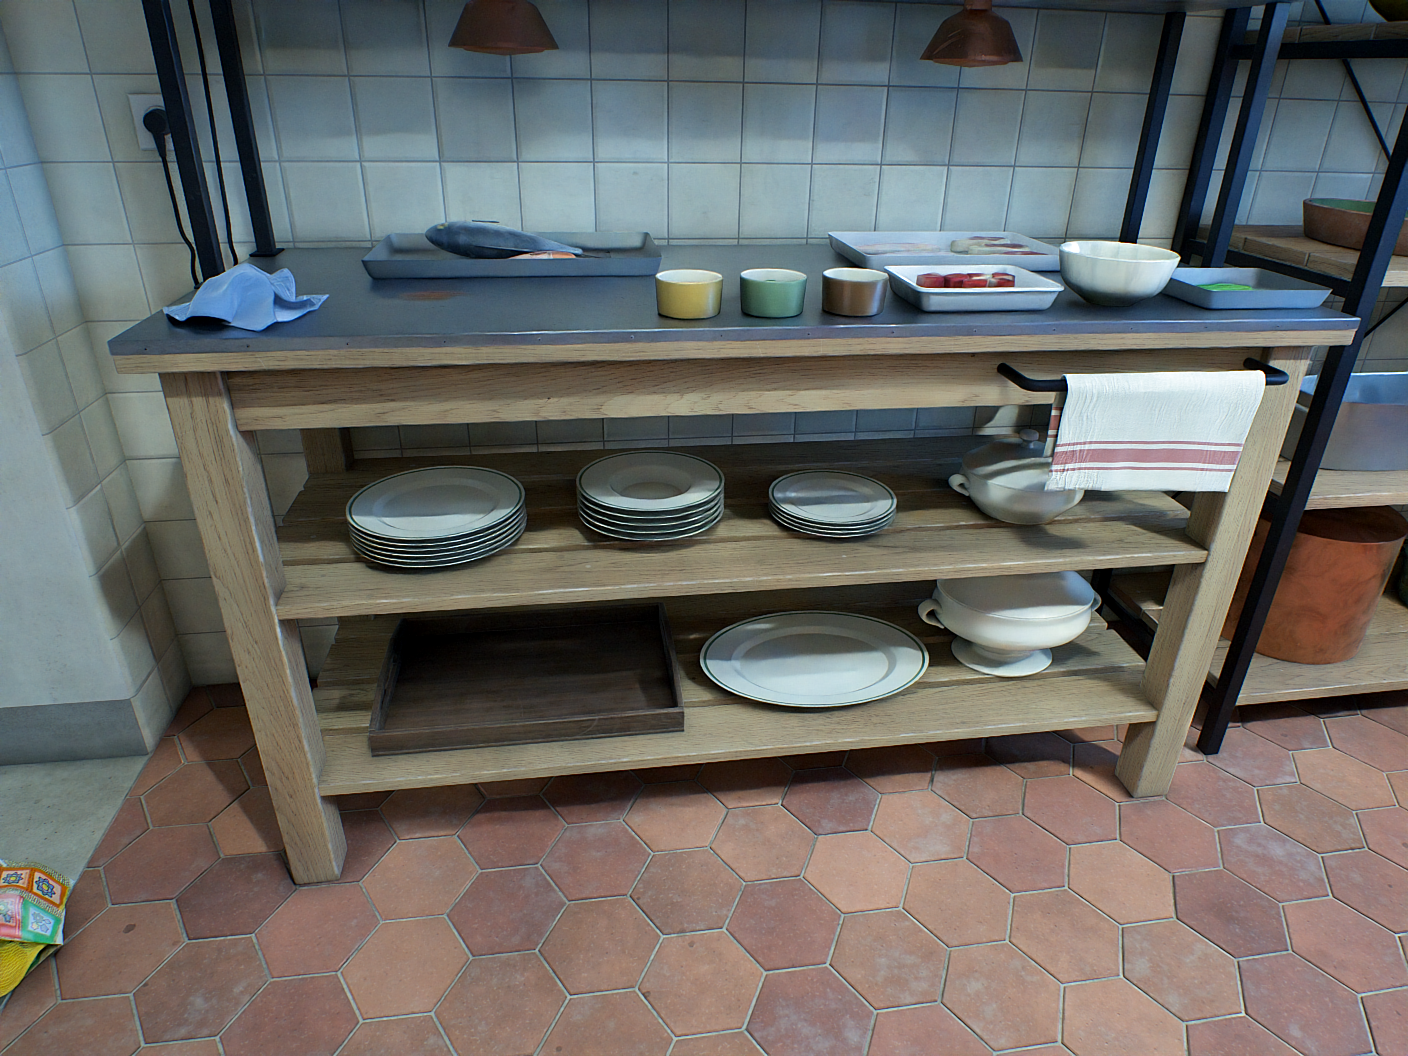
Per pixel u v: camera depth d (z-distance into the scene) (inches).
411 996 49.32
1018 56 52.88
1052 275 56.39
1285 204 69.44
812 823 61.58
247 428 43.21
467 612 70.34
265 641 47.87
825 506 57.02
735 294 49.35
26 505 56.68
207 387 41.49
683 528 52.37
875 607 73.21
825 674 63.35
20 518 56.99
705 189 62.45
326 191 58.84
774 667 63.99
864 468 65.84
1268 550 61.02
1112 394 45.33
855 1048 47.18
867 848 59.64
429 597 48.50
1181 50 63.03
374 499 53.96
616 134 59.99
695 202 62.75
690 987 50.24
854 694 60.57
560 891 56.16
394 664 62.38
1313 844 60.49
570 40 57.08
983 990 50.33
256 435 65.36
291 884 55.95
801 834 60.65
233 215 58.61
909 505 60.24
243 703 71.92
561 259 51.79
